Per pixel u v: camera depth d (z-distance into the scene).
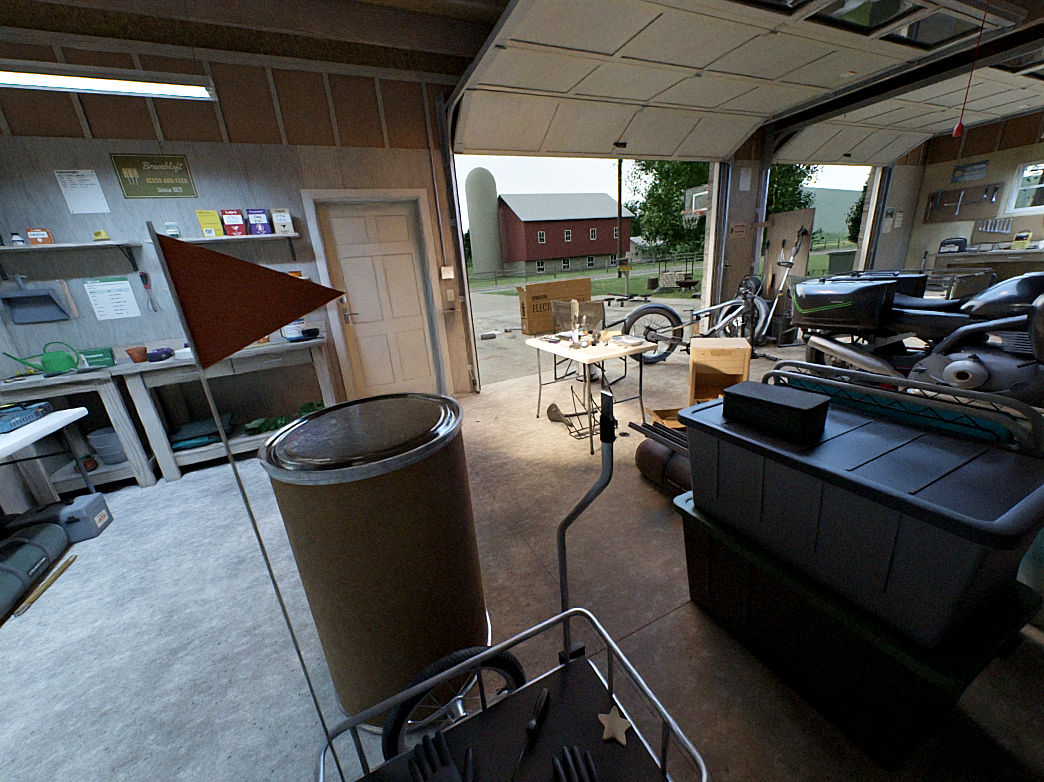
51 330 2.776
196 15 2.450
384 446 0.980
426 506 1.002
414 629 1.058
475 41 3.136
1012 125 5.937
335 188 3.282
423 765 0.841
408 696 0.849
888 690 0.898
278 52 2.966
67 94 2.551
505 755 0.866
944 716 1.046
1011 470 0.846
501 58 2.657
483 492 2.337
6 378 2.543
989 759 0.971
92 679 1.390
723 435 1.134
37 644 1.557
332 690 1.278
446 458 1.045
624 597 1.528
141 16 2.631
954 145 6.508
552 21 2.302
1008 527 0.680
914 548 0.797
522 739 0.893
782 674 1.177
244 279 0.562
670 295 12.090
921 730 0.917
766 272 5.501
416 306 3.964
